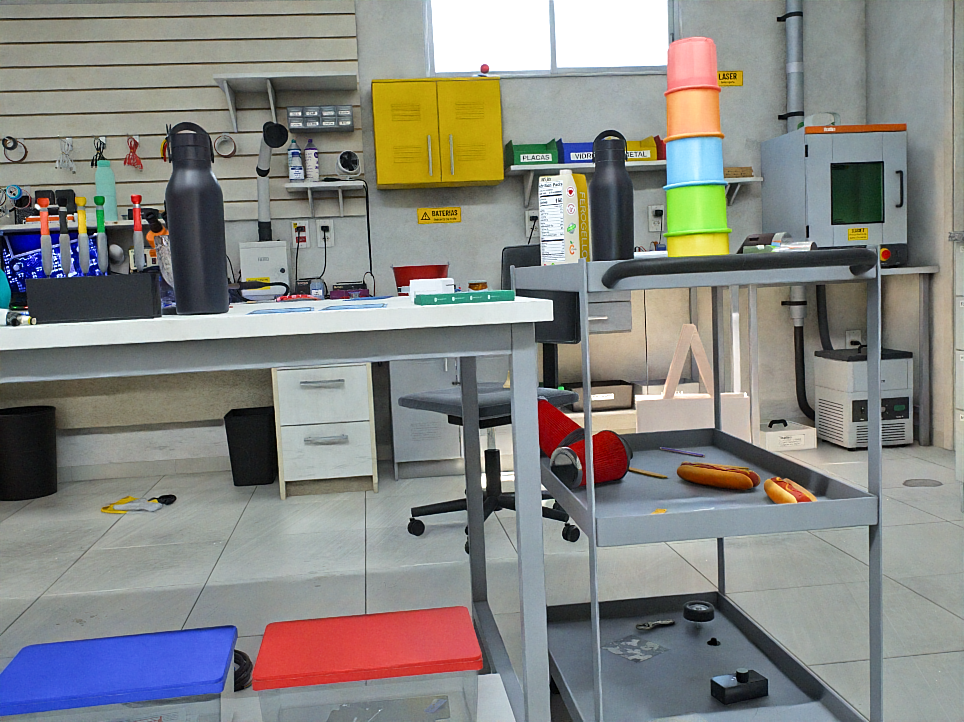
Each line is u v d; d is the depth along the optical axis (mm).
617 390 4216
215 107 4140
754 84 4436
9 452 3849
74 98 4068
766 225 4321
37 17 4021
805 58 4454
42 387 4104
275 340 1133
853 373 4030
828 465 3824
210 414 4200
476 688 1445
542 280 1528
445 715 1350
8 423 3831
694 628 1840
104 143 4097
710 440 1909
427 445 3898
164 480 4158
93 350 1109
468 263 4352
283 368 3631
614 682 1617
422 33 4235
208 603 2509
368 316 1124
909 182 4189
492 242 4357
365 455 3699
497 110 4066
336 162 4223
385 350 1150
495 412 2761
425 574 2668
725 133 4441
